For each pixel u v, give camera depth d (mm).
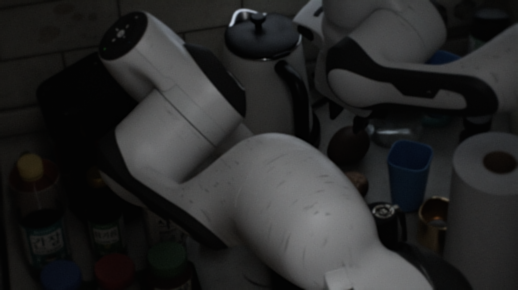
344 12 1605
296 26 1729
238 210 1089
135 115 1311
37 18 1911
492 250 1635
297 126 1836
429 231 1783
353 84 1538
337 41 1663
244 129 1472
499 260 1647
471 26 2017
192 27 1986
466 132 1973
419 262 1040
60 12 1913
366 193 1888
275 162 1080
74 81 1751
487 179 1587
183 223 1167
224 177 1122
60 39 1946
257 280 1778
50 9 1905
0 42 1925
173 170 1302
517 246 1636
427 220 1846
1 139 2036
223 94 1294
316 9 1727
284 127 1907
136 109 1319
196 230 1157
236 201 1093
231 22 1901
